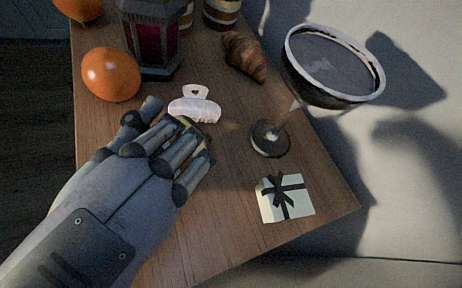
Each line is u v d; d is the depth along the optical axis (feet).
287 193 0.860
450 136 0.763
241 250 0.822
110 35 1.265
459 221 0.794
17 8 3.610
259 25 1.677
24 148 3.261
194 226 0.827
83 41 1.190
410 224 0.938
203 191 0.908
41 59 4.158
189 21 1.351
